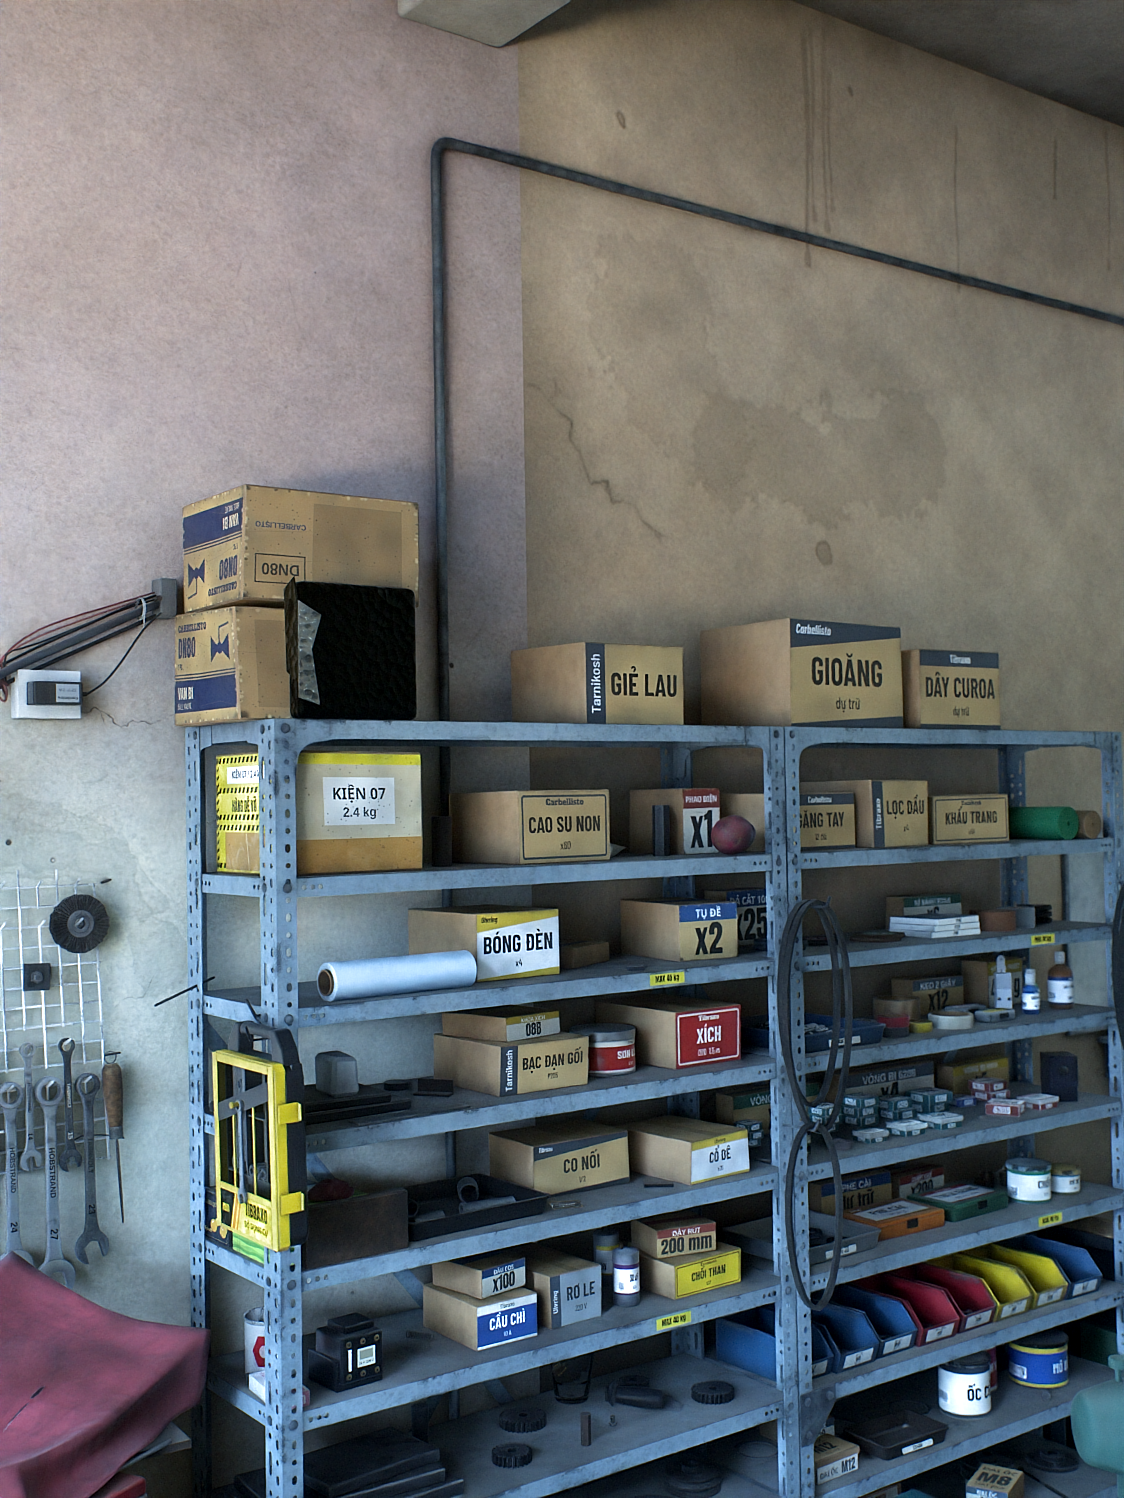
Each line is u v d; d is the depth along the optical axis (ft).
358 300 9.191
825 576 11.356
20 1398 7.078
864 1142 10.174
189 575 8.262
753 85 11.084
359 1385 7.890
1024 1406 10.879
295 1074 7.281
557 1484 8.441
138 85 8.451
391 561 8.211
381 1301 9.081
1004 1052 12.345
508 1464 8.514
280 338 8.891
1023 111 12.828
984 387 12.446
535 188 9.957
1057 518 12.934
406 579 8.259
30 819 7.996
